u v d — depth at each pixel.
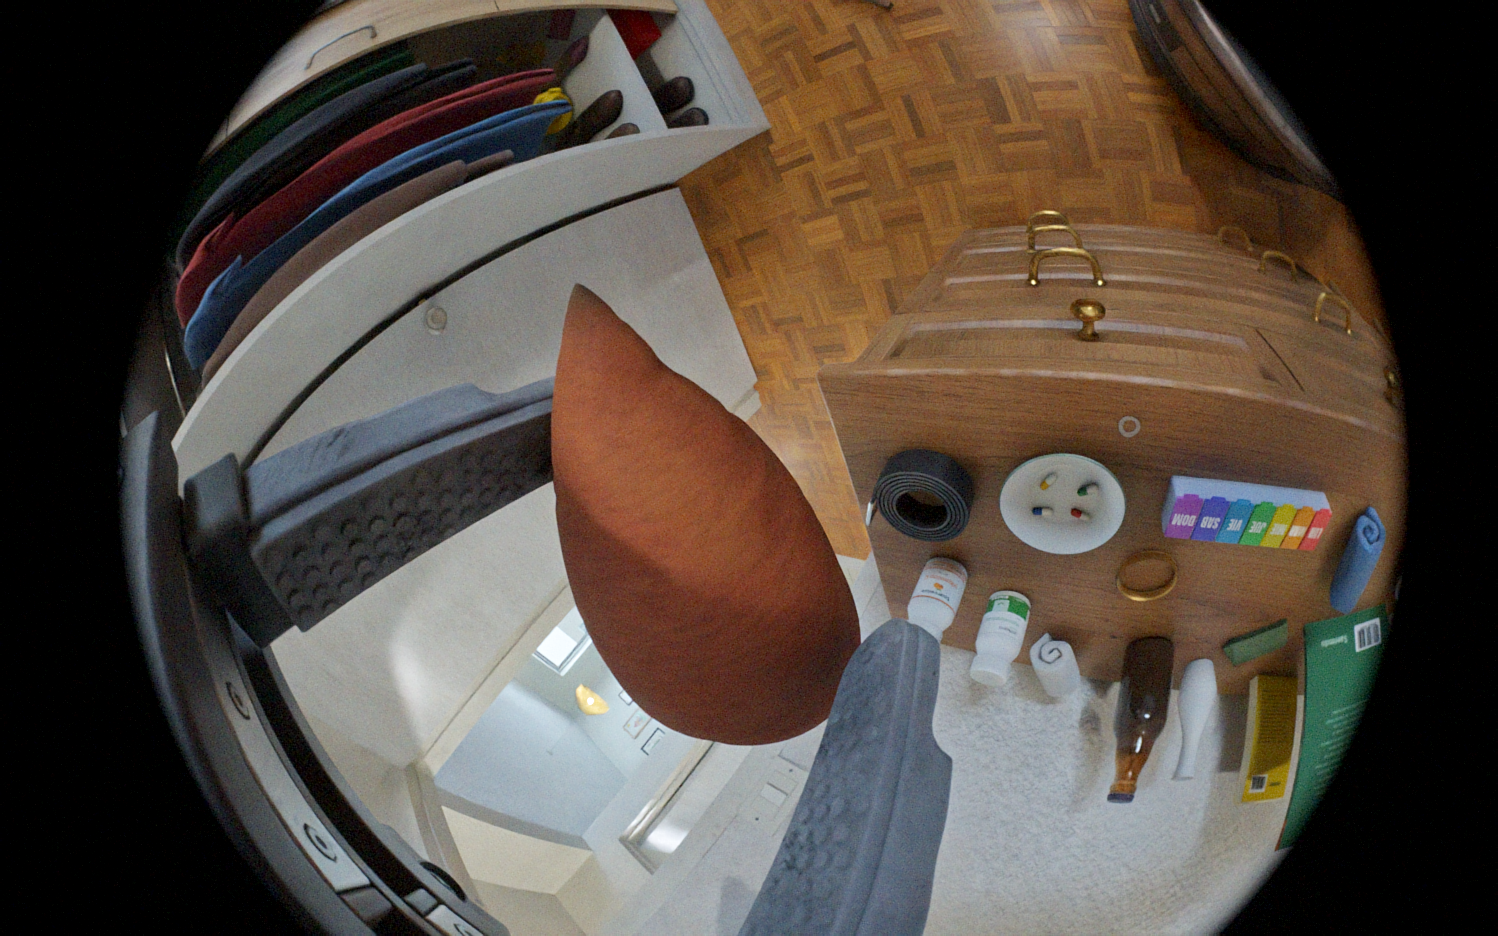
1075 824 0.253
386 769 0.630
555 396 0.052
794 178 0.980
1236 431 0.131
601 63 0.591
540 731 3.412
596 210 1.040
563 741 3.690
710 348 1.451
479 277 0.766
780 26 0.598
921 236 0.919
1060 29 0.268
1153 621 0.264
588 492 0.053
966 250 0.599
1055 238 0.517
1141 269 0.314
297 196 0.198
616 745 4.509
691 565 0.055
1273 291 0.152
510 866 0.901
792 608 0.064
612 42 0.530
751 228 1.188
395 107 0.269
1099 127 0.416
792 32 0.605
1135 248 0.385
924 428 0.313
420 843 0.416
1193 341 0.186
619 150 0.606
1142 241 0.395
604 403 0.050
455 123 0.435
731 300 1.466
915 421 0.314
